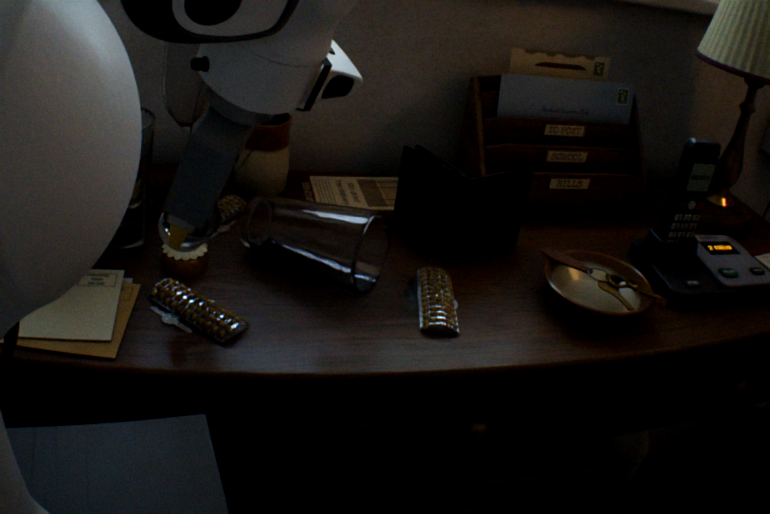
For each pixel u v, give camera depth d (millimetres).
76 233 143
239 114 450
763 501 945
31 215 128
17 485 230
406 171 734
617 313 575
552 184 810
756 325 603
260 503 988
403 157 735
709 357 616
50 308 524
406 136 921
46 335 488
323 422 554
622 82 942
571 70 862
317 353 531
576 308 593
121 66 161
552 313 618
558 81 841
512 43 892
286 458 569
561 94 845
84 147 139
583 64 863
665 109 972
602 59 865
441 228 700
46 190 130
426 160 705
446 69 892
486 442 601
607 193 832
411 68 884
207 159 434
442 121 920
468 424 559
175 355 503
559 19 889
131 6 320
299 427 554
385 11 849
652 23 913
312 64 424
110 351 489
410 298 623
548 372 543
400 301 619
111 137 150
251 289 609
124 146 157
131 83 167
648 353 561
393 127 913
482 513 867
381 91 890
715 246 722
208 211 462
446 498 896
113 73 154
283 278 635
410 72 886
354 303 608
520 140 835
